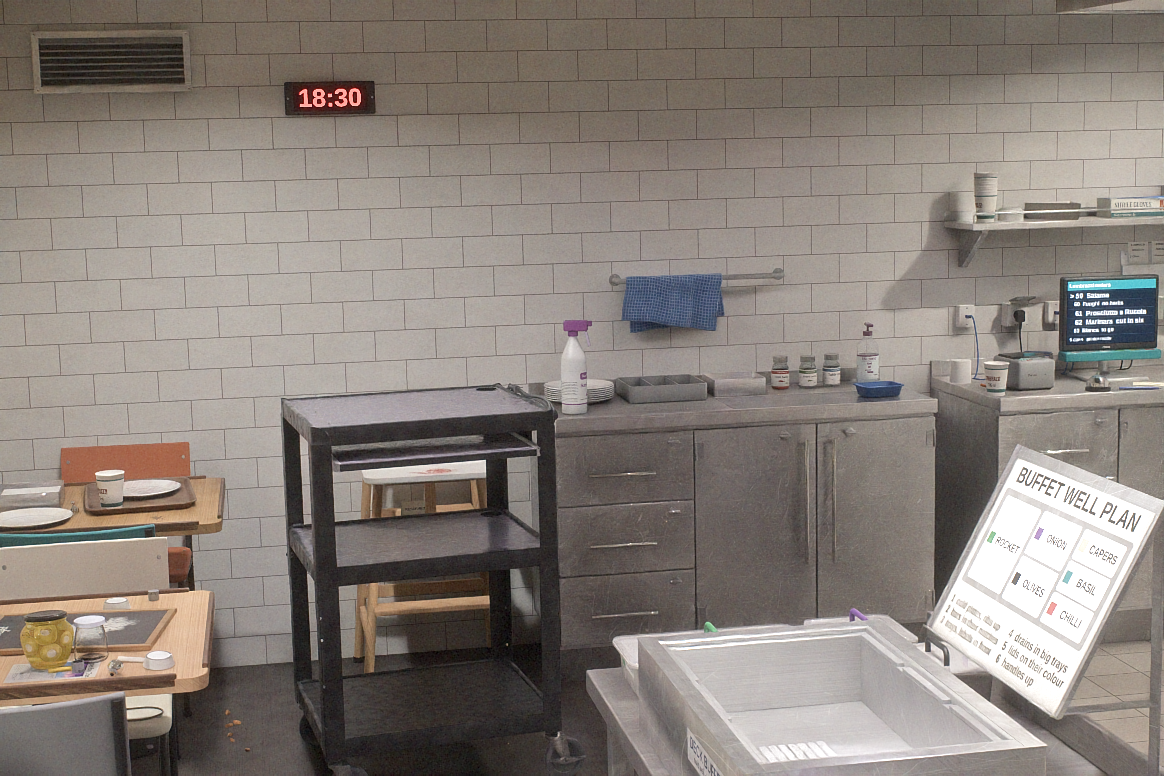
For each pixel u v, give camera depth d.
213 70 5.685
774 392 5.996
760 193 6.094
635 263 6.042
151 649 3.623
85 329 5.717
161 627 3.745
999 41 6.187
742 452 5.634
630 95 5.959
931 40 6.138
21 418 5.716
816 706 2.710
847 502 5.727
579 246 5.996
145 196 5.697
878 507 5.750
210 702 5.578
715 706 2.361
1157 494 5.884
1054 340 6.381
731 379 5.917
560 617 5.592
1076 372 6.223
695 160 6.033
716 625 5.697
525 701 4.912
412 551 4.740
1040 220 6.126
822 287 6.183
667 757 2.521
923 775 2.153
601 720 5.319
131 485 5.337
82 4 5.581
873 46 6.101
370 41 5.769
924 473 5.765
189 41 5.620
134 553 4.361
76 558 4.343
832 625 2.737
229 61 5.691
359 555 4.708
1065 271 6.353
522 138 5.908
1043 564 2.469
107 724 3.114
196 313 5.779
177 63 5.659
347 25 5.748
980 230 6.063
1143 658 5.823
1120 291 6.097
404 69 5.802
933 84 6.162
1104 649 5.934
